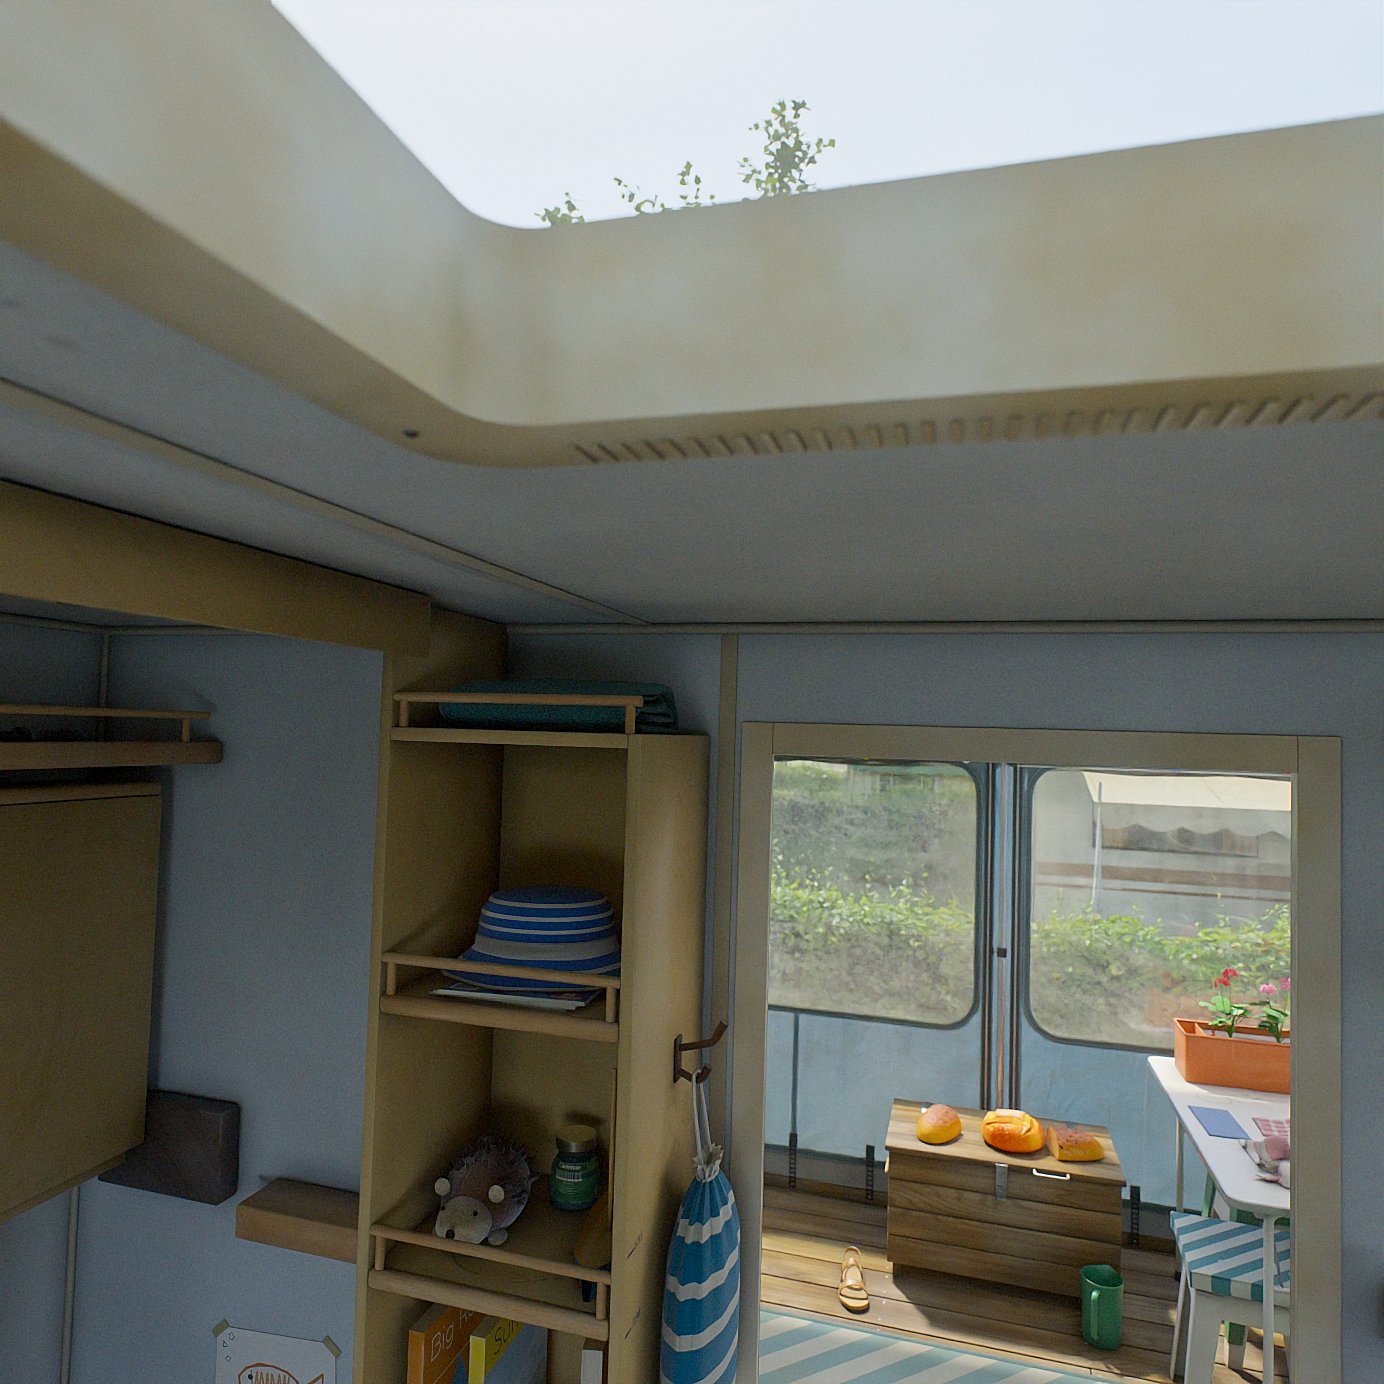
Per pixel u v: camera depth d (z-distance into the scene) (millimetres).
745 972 1207
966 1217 3064
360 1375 1028
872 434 383
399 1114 1086
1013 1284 3015
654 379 394
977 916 3556
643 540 718
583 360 404
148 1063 1474
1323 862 1030
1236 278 333
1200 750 1070
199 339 313
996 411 361
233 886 1445
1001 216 357
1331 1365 1005
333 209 316
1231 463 481
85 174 228
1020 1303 3003
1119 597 927
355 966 1376
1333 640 1042
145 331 356
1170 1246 3325
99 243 251
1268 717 1056
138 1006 1394
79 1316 1488
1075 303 348
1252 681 1062
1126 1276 3173
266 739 1441
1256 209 332
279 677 1440
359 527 689
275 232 290
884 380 367
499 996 1015
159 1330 1443
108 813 1340
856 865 13943
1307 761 1039
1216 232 335
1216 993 5371
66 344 371
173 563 704
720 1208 1071
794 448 412
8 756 1131
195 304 286
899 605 1028
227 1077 1431
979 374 357
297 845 1415
